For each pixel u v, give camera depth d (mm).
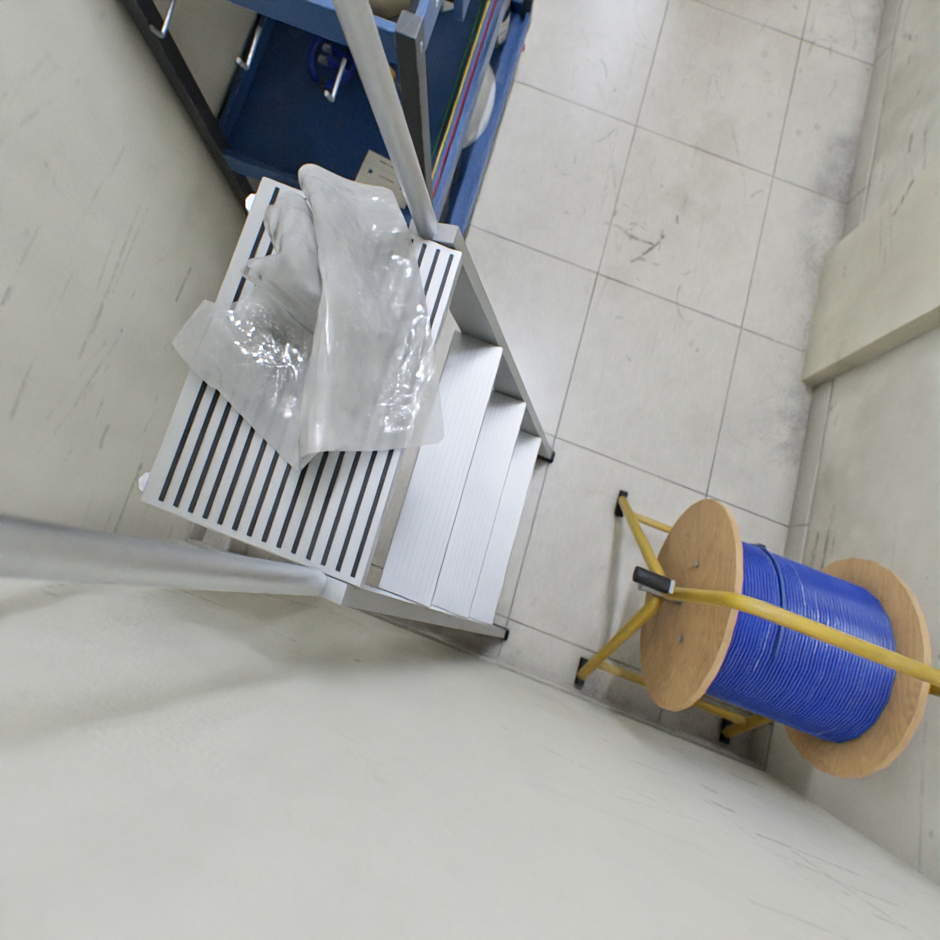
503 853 369
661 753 952
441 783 445
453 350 751
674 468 1386
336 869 282
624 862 432
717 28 1596
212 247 1041
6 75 590
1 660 362
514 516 1141
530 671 1285
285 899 246
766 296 1469
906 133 1353
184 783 304
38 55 618
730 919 404
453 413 737
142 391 955
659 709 1293
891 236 1224
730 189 1515
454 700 745
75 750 295
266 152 963
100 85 707
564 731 822
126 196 800
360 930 245
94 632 476
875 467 1137
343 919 248
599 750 788
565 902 337
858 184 1492
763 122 1552
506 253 1460
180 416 510
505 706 834
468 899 301
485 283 1445
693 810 664
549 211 1484
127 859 233
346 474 507
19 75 603
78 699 350
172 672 455
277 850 278
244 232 541
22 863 210
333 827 319
